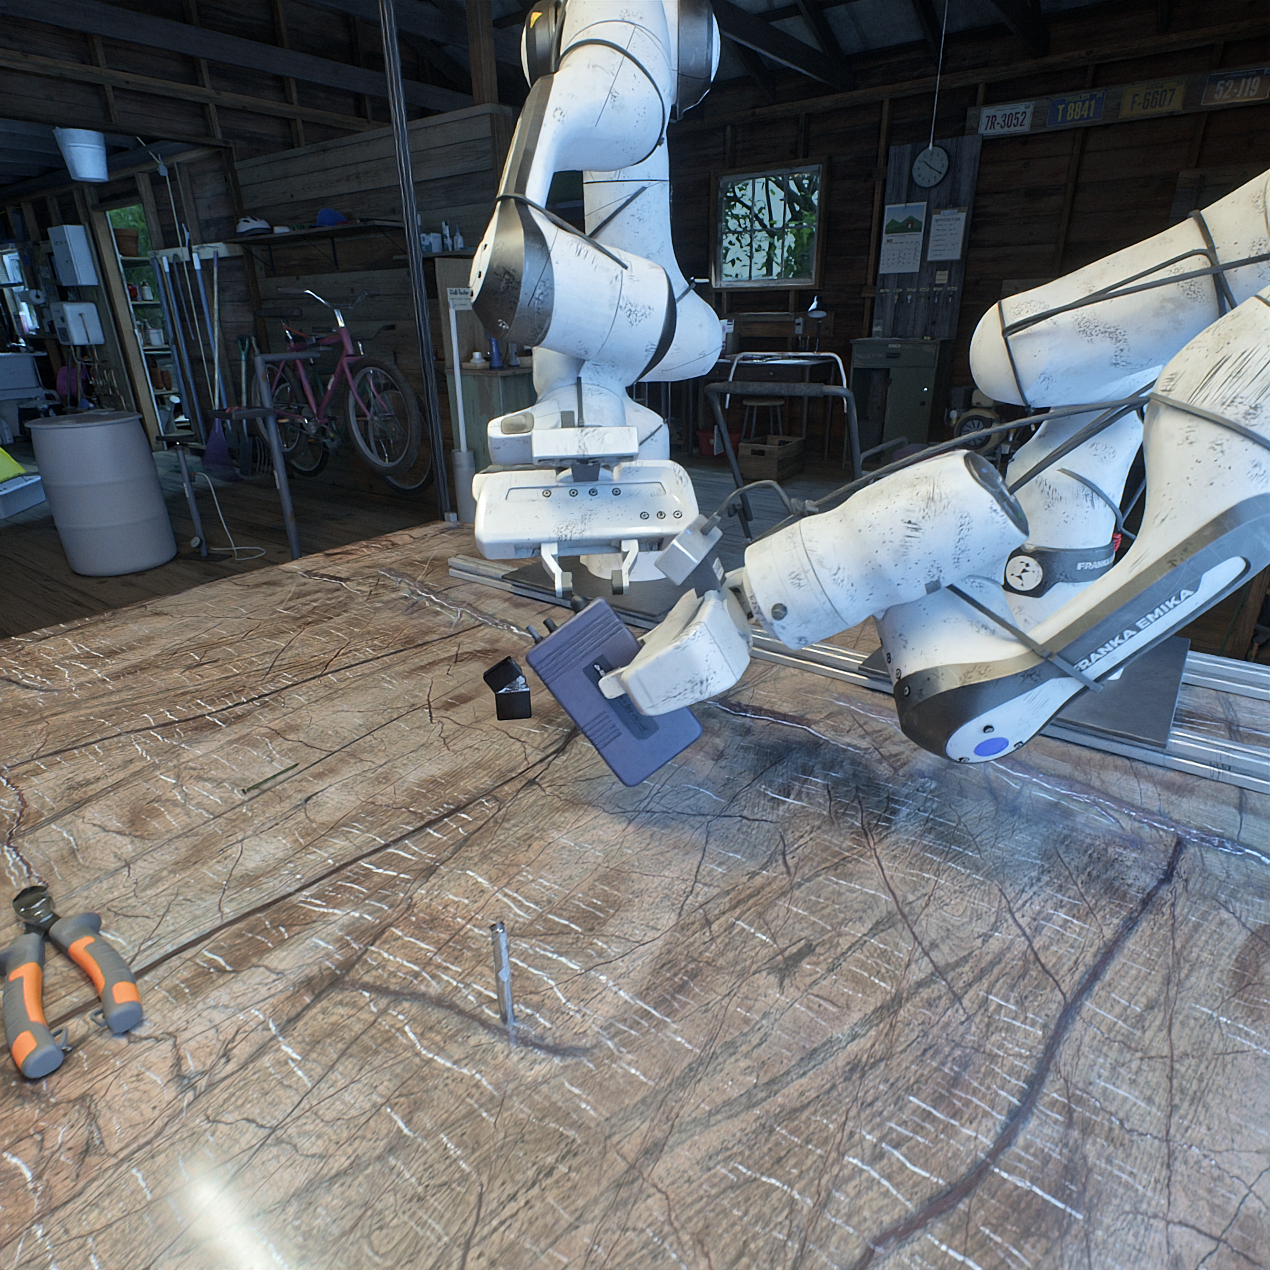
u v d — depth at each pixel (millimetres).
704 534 601
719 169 6127
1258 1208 380
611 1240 373
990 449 3556
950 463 508
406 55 6023
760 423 6619
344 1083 452
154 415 7201
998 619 516
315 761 777
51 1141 424
